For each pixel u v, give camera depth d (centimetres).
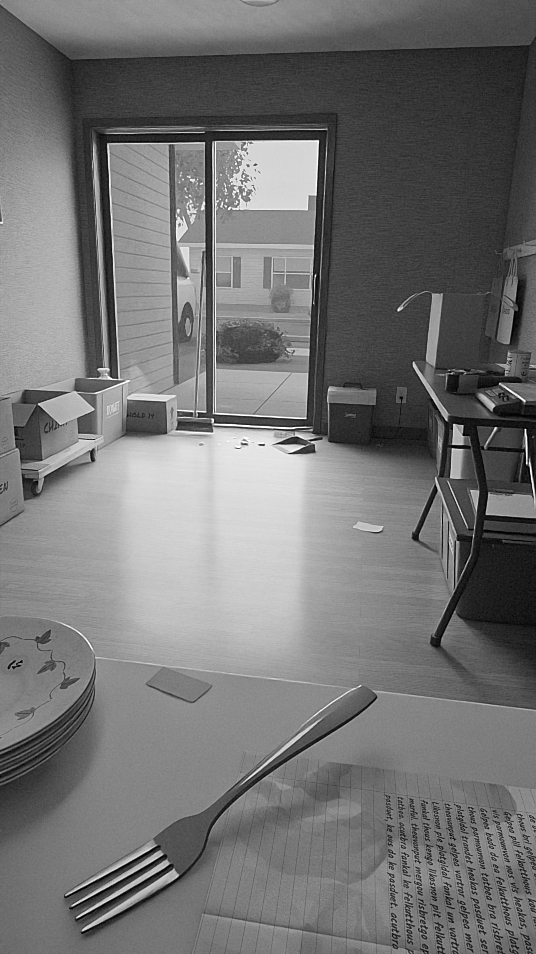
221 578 219.4
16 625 44.4
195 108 393.6
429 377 207.0
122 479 328.1
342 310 415.5
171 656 172.4
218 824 32.6
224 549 243.8
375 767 36.8
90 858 30.5
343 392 407.5
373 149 384.0
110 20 336.7
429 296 403.9
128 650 174.7
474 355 227.4
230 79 385.5
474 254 392.2
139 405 429.0
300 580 219.4
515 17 320.3
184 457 373.4
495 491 219.2
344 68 373.7
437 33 342.6
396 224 394.5
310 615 196.0
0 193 332.5
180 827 31.6
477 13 316.9
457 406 155.1
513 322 347.2
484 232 387.6
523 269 333.1
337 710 36.7
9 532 254.9
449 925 27.6
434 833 32.3
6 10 326.4
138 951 26.3
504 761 37.5
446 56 363.5
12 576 216.9
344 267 407.2
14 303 353.0
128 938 26.8
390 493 316.6
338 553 242.8
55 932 27.0
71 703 35.8
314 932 27.2
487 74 362.8
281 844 31.5
